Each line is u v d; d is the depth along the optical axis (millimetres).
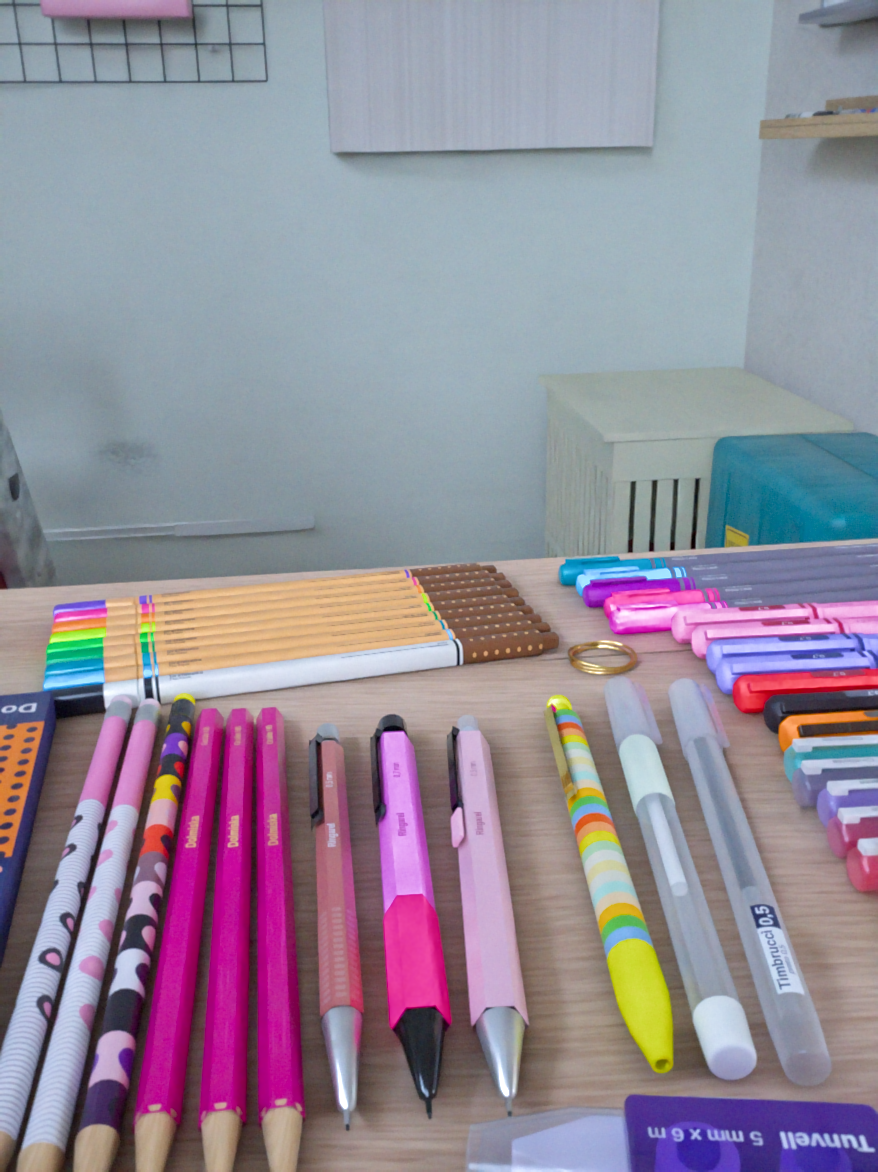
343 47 1700
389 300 1894
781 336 1843
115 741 316
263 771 298
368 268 1872
